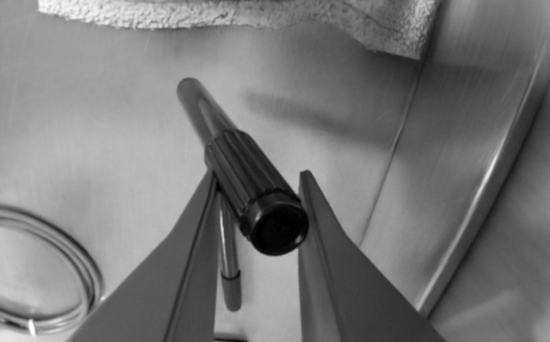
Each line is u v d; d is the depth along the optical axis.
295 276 0.339
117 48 0.205
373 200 0.310
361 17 0.195
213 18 0.203
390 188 0.290
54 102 0.211
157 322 0.060
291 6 0.182
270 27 0.188
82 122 0.222
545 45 0.158
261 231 0.080
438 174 0.236
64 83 0.207
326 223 0.086
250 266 0.319
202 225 0.084
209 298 0.091
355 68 0.245
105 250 0.278
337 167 0.284
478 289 0.219
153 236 0.280
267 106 0.246
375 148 0.283
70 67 0.203
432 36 0.244
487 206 0.208
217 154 0.105
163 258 0.073
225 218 0.268
